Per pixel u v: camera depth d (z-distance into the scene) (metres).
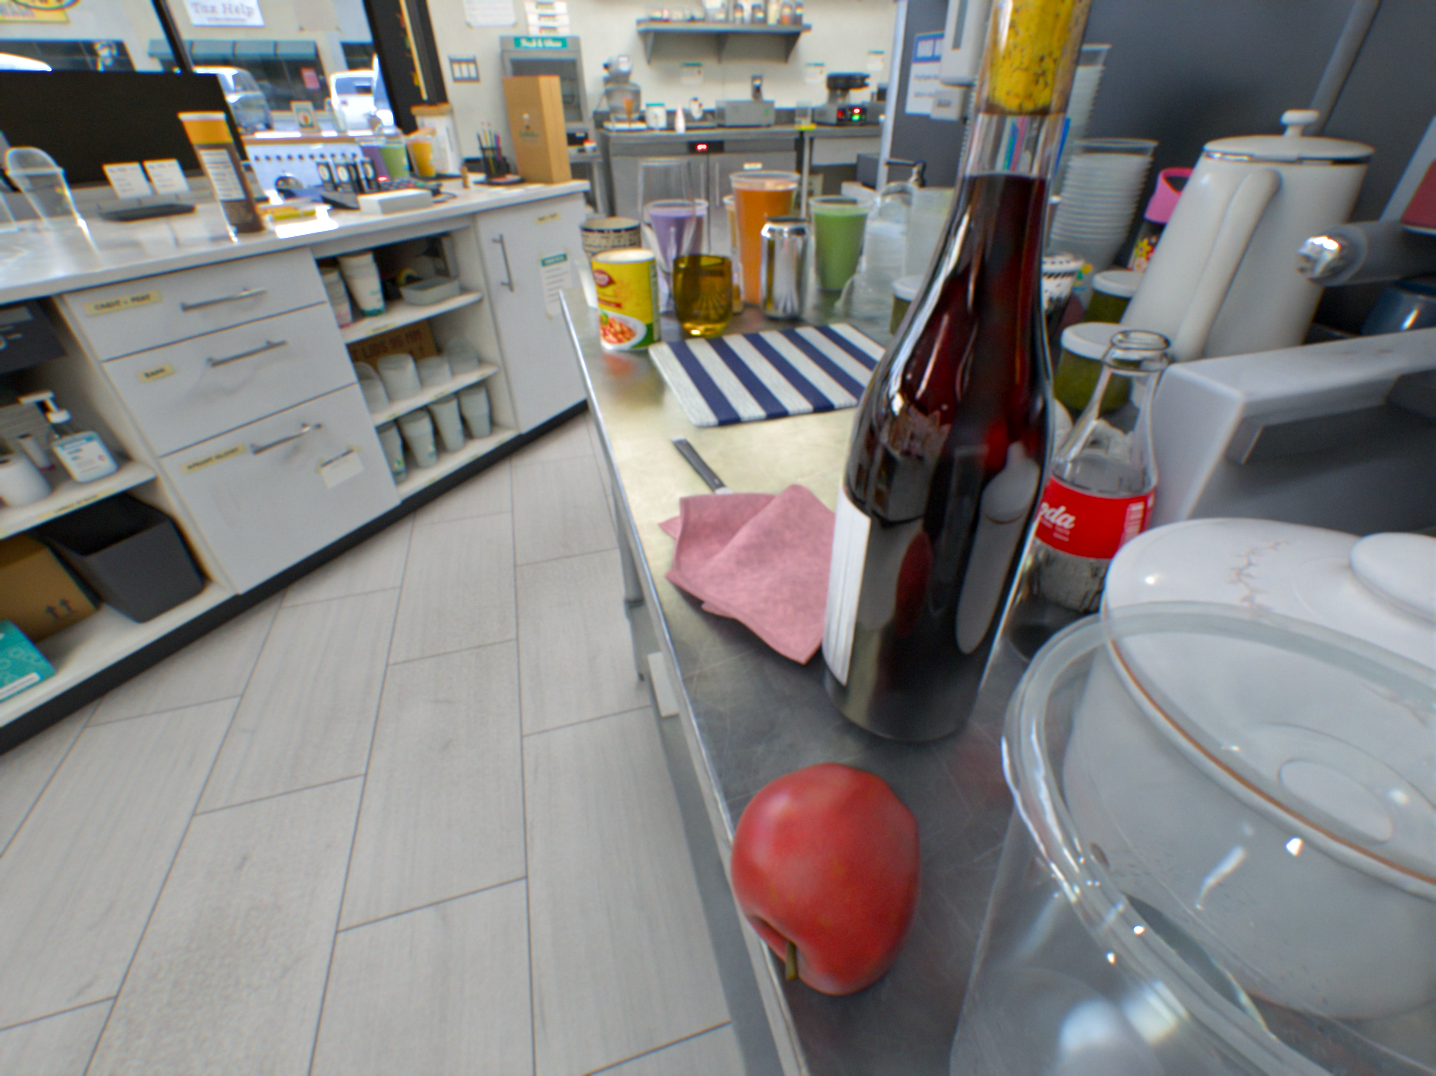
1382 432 0.289
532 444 2.450
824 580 0.390
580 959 1.003
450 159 3.397
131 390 1.283
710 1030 0.927
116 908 1.070
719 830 0.290
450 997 0.962
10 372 1.510
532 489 2.176
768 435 0.581
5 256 1.280
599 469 2.286
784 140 4.054
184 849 1.152
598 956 1.006
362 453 1.763
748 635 0.370
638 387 0.675
